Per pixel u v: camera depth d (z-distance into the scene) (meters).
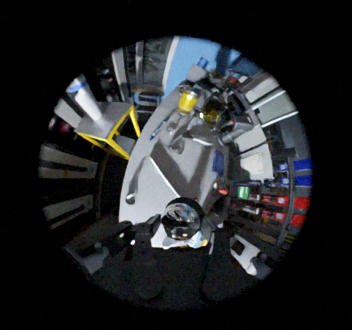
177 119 0.224
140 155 0.181
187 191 0.219
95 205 0.601
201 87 0.131
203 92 0.150
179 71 0.289
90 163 0.478
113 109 0.214
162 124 0.195
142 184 0.180
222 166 0.267
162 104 0.208
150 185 0.186
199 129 0.252
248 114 0.131
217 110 0.214
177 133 0.220
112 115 0.217
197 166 0.236
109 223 0.468
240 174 0.248
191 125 0.225
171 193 0.203
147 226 0.054
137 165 0.178
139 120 0.924
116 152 0.690
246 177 0.210
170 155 0.208
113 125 0.226
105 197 0.713
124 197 0.160
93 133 0.182
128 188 0.166
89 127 0.164
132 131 0.889
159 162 0.197
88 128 0.161
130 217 0.160
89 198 0.490
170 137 0.211
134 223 0.161
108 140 0.244
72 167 0.204
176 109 0.226
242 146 0.256
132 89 0.565
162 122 0.196
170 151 0.209
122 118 0.260
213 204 0.237
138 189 0.175
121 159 0.835
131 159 0.173
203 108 0.219
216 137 0.285
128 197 0.155
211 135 0.274
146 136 0.188
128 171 0.169
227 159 0.301
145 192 0.181
